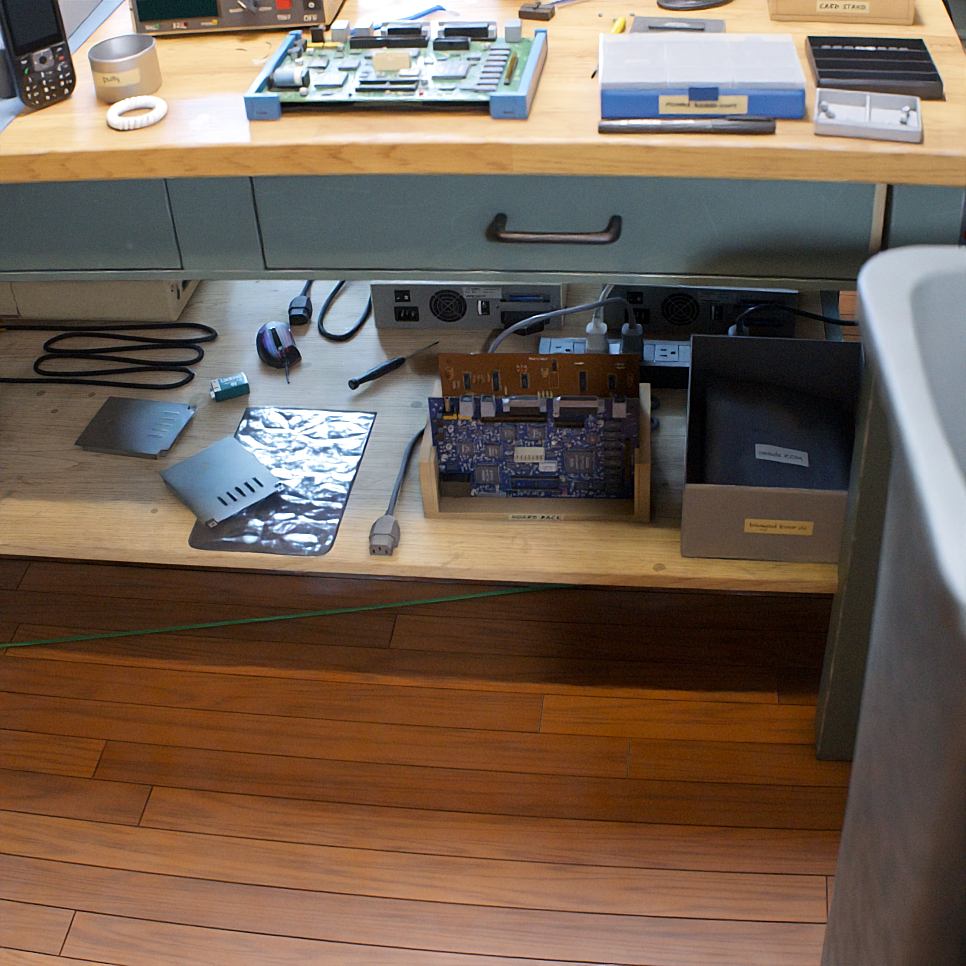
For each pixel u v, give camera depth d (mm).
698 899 1399
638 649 1683
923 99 1100
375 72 1161
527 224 1153
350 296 1898
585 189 1125
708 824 1473
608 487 1506
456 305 1790
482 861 1457
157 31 1302
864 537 1316
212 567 1847
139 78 1184
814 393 1618
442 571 1473
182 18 1292
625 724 1593
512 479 1511
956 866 624
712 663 1657
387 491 1569
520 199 1139
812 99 1106
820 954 1334
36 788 1565
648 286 1737
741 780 1516
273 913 1419
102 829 1515
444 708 1630
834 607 1431
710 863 1433
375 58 1158
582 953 1359
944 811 617
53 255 1234
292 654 1714
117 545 1526
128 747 1609
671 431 1621
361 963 1366
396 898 1427
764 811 1480
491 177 1130
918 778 652
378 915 1411
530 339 1787
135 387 1758
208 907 1428
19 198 1199
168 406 1711
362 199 1158
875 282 668
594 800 1511
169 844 1495
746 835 1458
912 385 600
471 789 1534
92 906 1433
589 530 1496
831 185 1091
